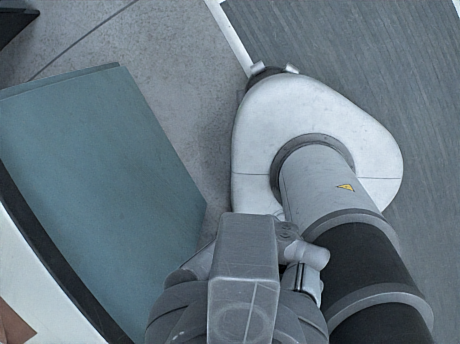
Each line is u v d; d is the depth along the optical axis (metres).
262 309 0.075
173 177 0.859
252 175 0.808
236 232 0.091
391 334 0.277
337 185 0.546
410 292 0.316
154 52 0.981
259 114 0.762
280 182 0.747
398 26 0.910
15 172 0.382
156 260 0.610
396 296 0.315
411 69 0.949
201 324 0.090
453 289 1.199
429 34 0.906
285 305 0.104
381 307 0.313
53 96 0.524
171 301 0.106
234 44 0.961
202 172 1.093
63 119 0.528
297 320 0.100
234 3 0.922
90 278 0.430
